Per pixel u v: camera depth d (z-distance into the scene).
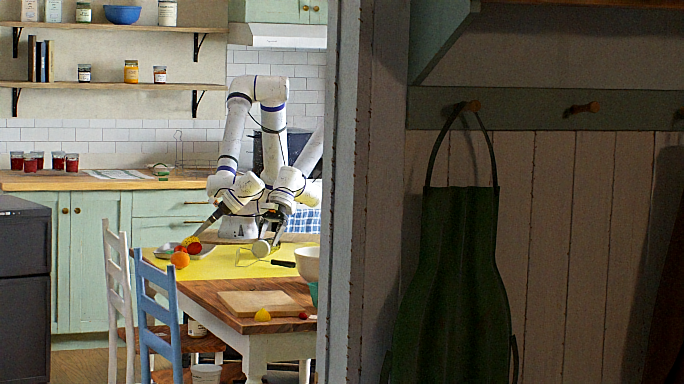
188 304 5.529
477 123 2.887
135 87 7.612
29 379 6.605
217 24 8.006
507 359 2.911
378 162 2.827
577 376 3.073
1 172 7.495
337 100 2.883
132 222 7.361
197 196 7.480
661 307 3.025
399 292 2.879
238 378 5.174
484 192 2.856
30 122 7.662
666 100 3.059
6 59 7.576
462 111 2.861
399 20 2.805
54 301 7.262
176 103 7.972
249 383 4.801
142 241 7.403
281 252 6.188
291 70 8.206
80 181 7.227
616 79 3.033
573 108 2.959
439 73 2.868
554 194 2.992
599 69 3.014
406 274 2.879
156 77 7.723
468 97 2.871
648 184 3.081
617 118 3.016
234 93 6.375
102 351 7.383
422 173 2.865
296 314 4.873
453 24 2.635
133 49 7.837
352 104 2.811
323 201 2.965
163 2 7.652
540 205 2.982
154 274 4.967
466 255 2.877
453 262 2.856
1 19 7.539
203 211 7.504
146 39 7.858
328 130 2.912
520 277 2.985
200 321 5.378
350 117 2.821
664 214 3.108
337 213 2.892
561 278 3.025
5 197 6.873
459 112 2.856
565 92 2.958
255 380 4.800
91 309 7.343
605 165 3.032
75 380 6.785
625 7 2.820
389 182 2.842
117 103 7.840
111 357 5.916
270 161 6.611
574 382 3.072
